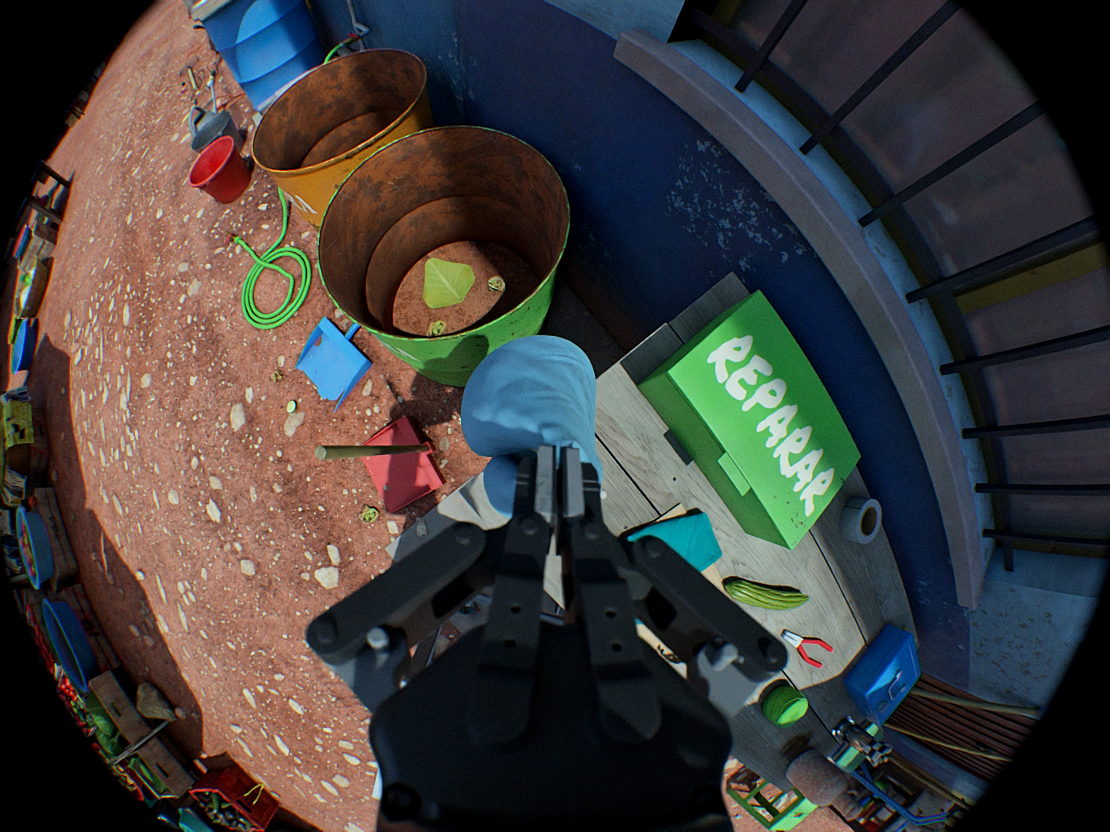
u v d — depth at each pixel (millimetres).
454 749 55
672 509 537
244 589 1099
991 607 334
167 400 1111
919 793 685
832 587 565
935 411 351
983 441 360
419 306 1272
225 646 1044
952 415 357
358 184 732
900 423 466
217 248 1189
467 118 955
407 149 748
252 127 1240
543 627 85
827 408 456
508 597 84
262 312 1204
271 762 979
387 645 74
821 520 572
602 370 1328
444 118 1071
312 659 1111
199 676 985
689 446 526
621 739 55
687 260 717
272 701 1045
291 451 1181
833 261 383
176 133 1160
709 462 500
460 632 1196
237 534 1121
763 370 446
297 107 779
